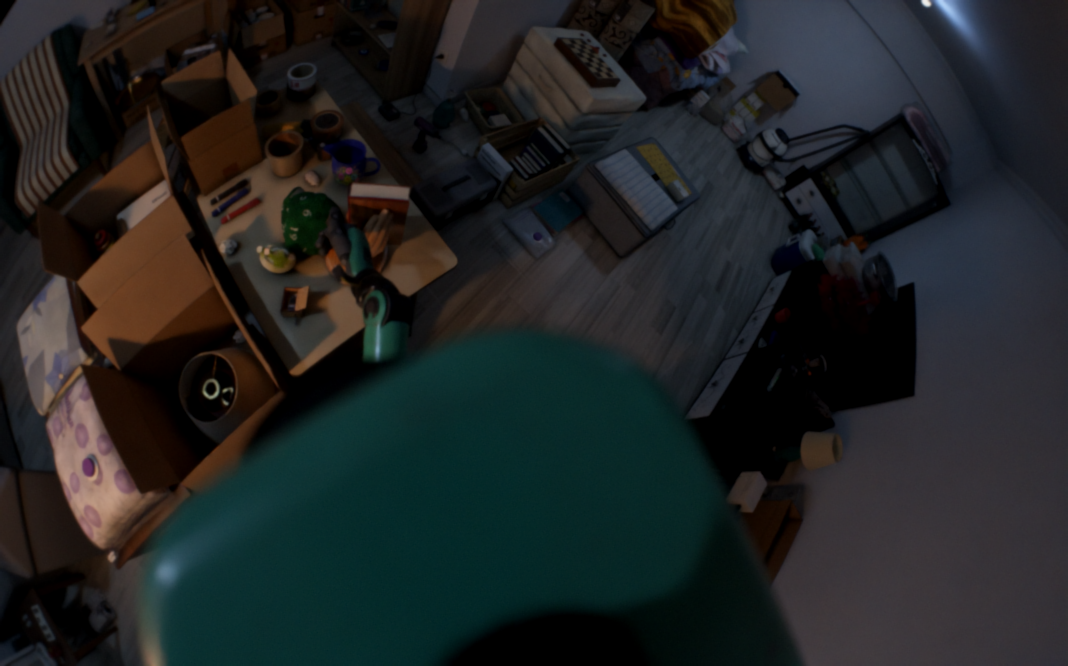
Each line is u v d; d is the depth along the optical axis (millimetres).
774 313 2435
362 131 1741
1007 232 1278
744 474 1547
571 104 1922
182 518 56
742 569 113
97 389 467
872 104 2439
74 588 534
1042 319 782
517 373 96
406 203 739
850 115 2697
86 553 576
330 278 880
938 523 845
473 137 2068
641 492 103
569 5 1927
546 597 84
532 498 90
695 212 2766
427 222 1030
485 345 98
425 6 1332
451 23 1512
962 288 1513
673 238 2557
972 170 1943
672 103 3177
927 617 614
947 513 836
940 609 592
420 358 96
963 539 697
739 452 1893
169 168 944
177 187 1001
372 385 90
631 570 95
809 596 1098
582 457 98
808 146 3276
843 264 2158
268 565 60
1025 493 539
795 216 3696
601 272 2194
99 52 487
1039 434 590
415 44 1562
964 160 1957
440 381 90
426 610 72
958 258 1698
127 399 577
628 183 2058
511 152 2128
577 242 2177
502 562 83
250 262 791
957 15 646
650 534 101
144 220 590
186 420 892
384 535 74
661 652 92
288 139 833
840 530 1243
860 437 1562
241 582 56
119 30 512
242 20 1305
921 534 883
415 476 80
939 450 1066
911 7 1260
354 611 65
